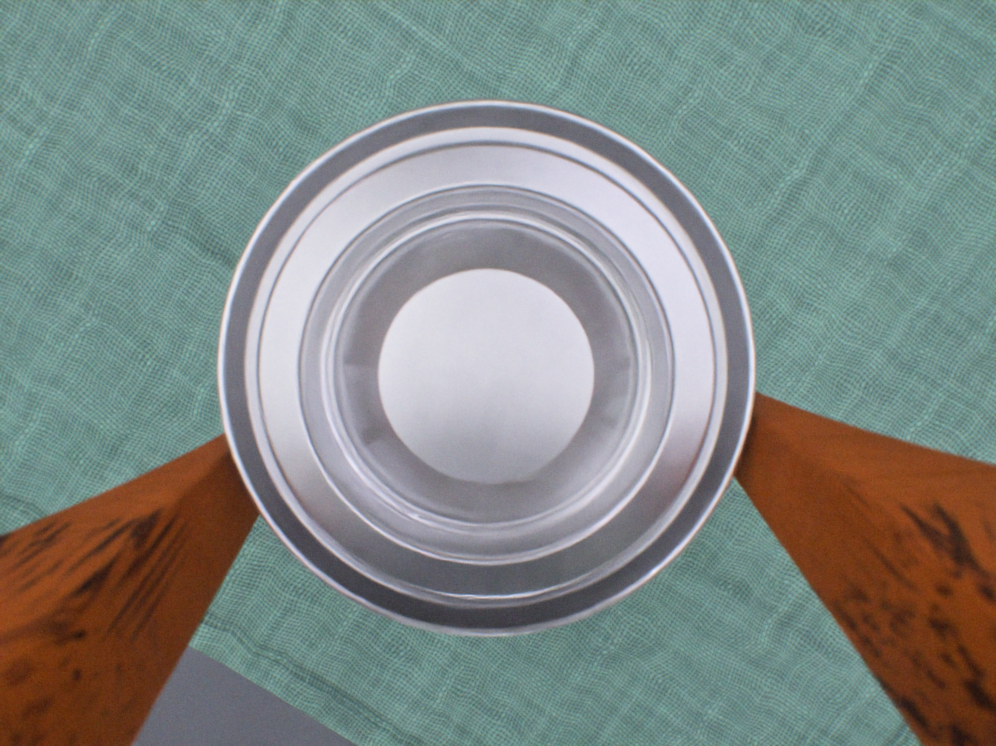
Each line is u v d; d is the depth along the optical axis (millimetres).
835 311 153
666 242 77
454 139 80
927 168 150
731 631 161
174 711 164
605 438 86
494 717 163
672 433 79
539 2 146
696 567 159
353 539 80
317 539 85
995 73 148
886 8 146
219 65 147
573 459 84
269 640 161
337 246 77
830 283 152
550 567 81
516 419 81
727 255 77
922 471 62
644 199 81
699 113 148
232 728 165
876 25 147
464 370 81
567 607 83
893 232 151
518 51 147
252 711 164
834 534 64
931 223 151
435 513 89
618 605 160
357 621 161
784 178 150
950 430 156
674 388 79
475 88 148
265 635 161
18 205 151
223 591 160
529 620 83
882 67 148
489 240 82
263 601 160
